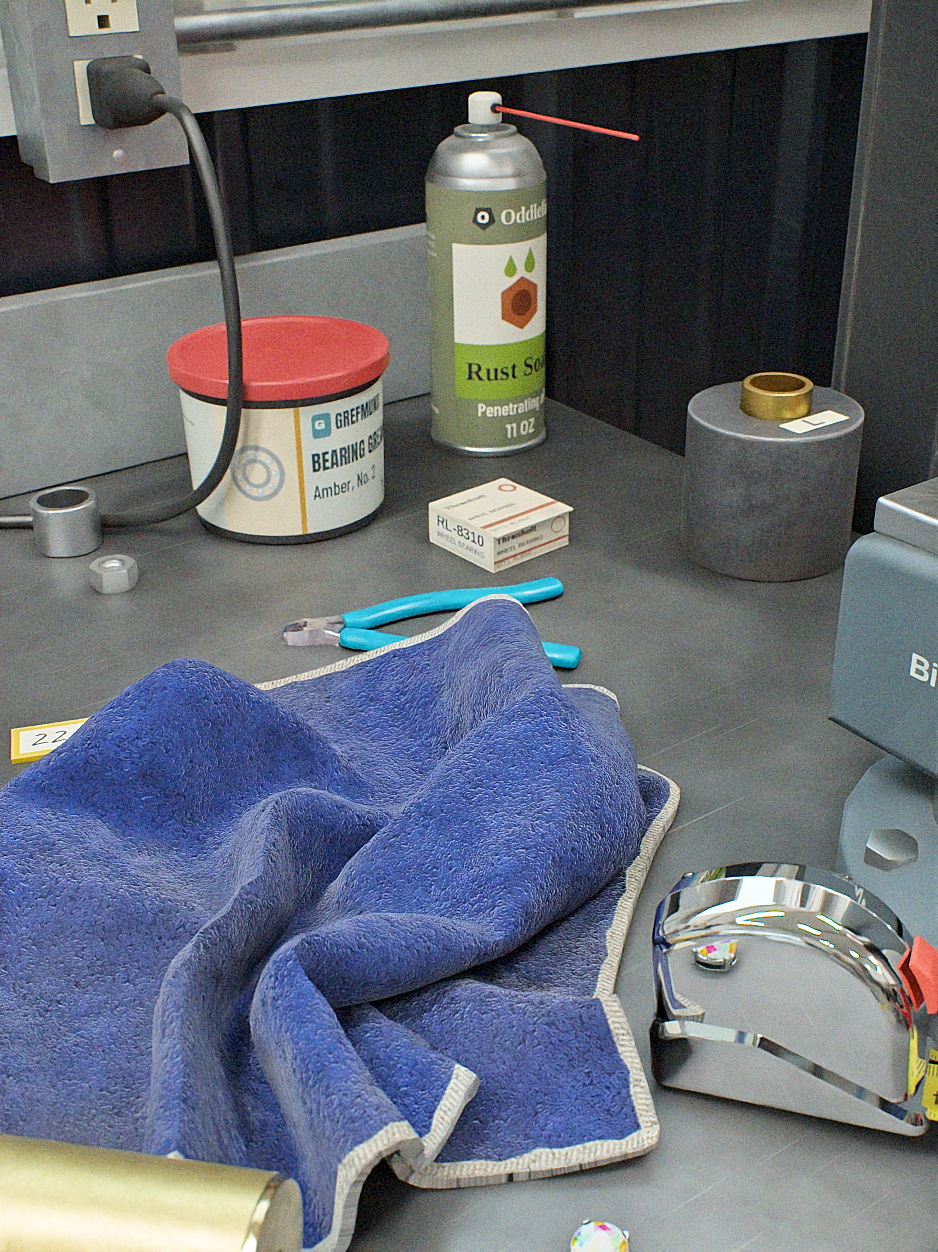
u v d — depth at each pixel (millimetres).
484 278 772
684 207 1025
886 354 713
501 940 423
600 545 717
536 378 813
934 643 445
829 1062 381
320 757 521
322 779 519
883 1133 392
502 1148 385
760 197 1063
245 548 720
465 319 785
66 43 681
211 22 745
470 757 476
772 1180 379
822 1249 360
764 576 677
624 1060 392
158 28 703
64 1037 410
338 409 698
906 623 452
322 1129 353
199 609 664
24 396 763
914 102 659
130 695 488
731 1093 396
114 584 677
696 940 380
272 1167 377
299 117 833
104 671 616
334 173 857
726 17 955
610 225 993
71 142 700
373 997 404
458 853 451
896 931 375
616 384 1052
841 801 526
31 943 433
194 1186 298
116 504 770
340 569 698
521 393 808
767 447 648
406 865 456
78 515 706
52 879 446
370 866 461
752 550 673
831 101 1067
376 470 737
